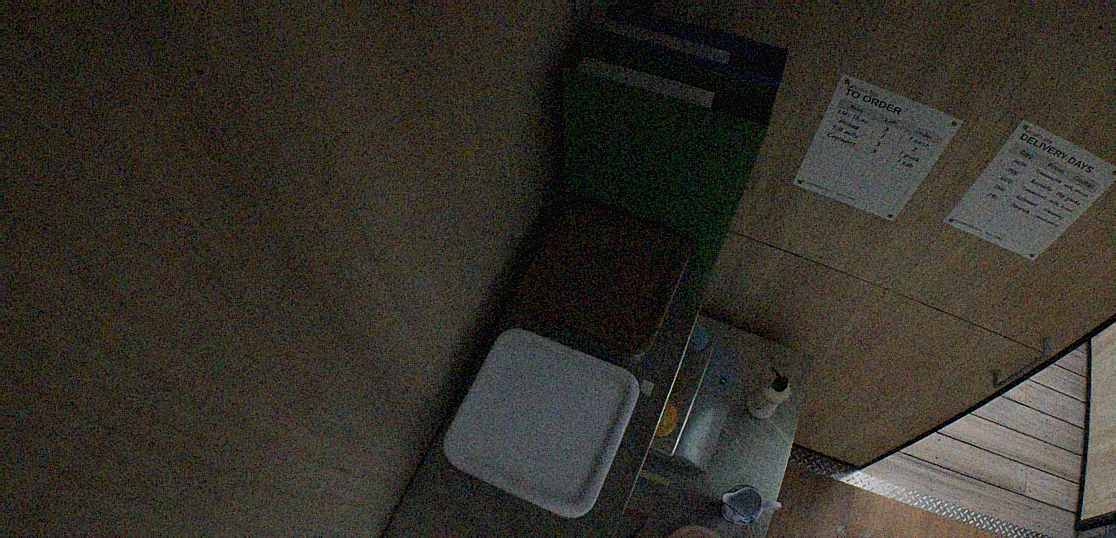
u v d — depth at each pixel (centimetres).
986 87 69.9
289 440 40.6
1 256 16.3
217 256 28.1
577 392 64.7
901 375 139.7
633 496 120.2
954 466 200.8
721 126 59.8
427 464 70.7
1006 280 96.4
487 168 59.1
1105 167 66.8
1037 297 95.1
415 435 66.2
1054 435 202.3
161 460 27.9
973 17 63.0
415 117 42.4
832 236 111.6
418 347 58.4
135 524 26.7
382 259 45.4
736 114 65.4
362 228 41.1
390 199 43.4
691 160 66.0
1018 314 101.4
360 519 58.4
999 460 199.8
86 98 17.9
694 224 75.4
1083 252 80.9
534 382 65.4
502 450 61.4
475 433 62.5
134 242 22.6
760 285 136.3
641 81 62.7
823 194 103.6
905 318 120.8
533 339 67.8
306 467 44.2
